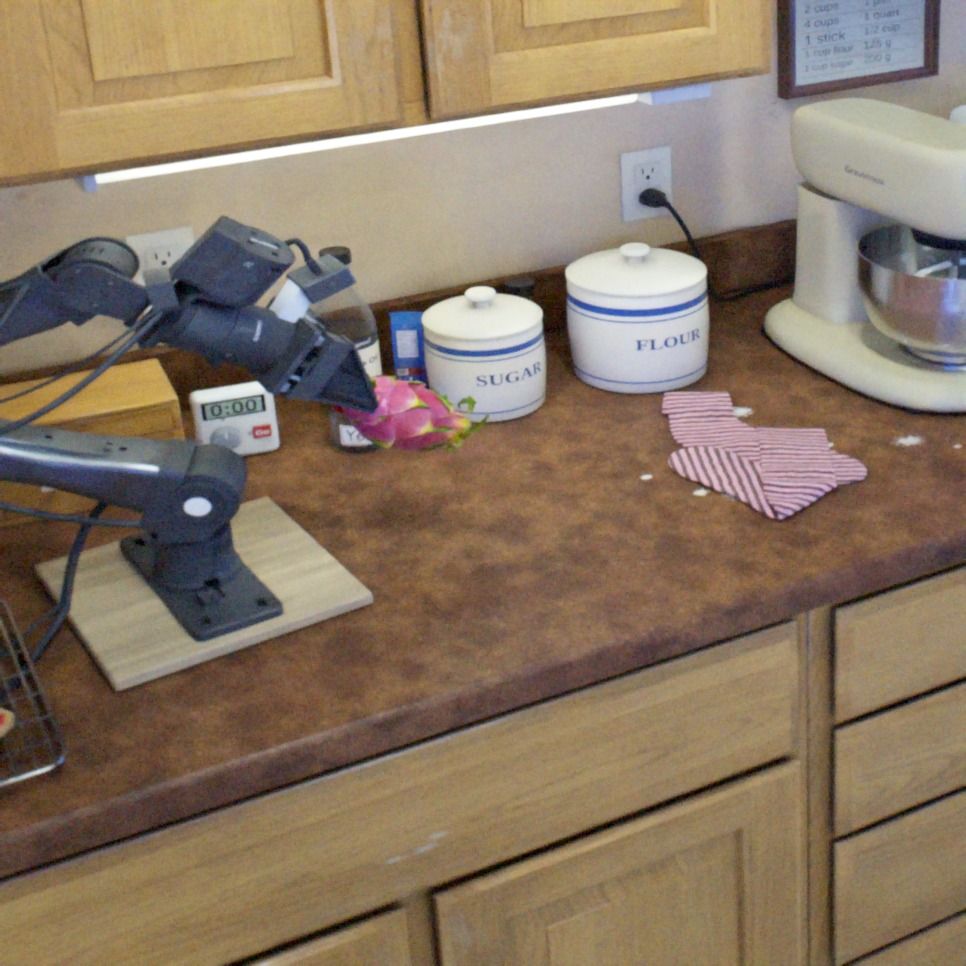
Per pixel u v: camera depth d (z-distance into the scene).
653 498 1.452
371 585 1.320
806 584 1.302
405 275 1.778
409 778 1.183
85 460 1.245
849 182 1.692
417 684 1.179
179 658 1.205
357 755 1.139
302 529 1.398
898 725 1.424
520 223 1.828
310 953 1.188
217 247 1.196
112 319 1.634
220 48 1.263
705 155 1.921
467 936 1.256
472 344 1.593
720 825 1.354
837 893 1.462
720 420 1.604
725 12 1.476
